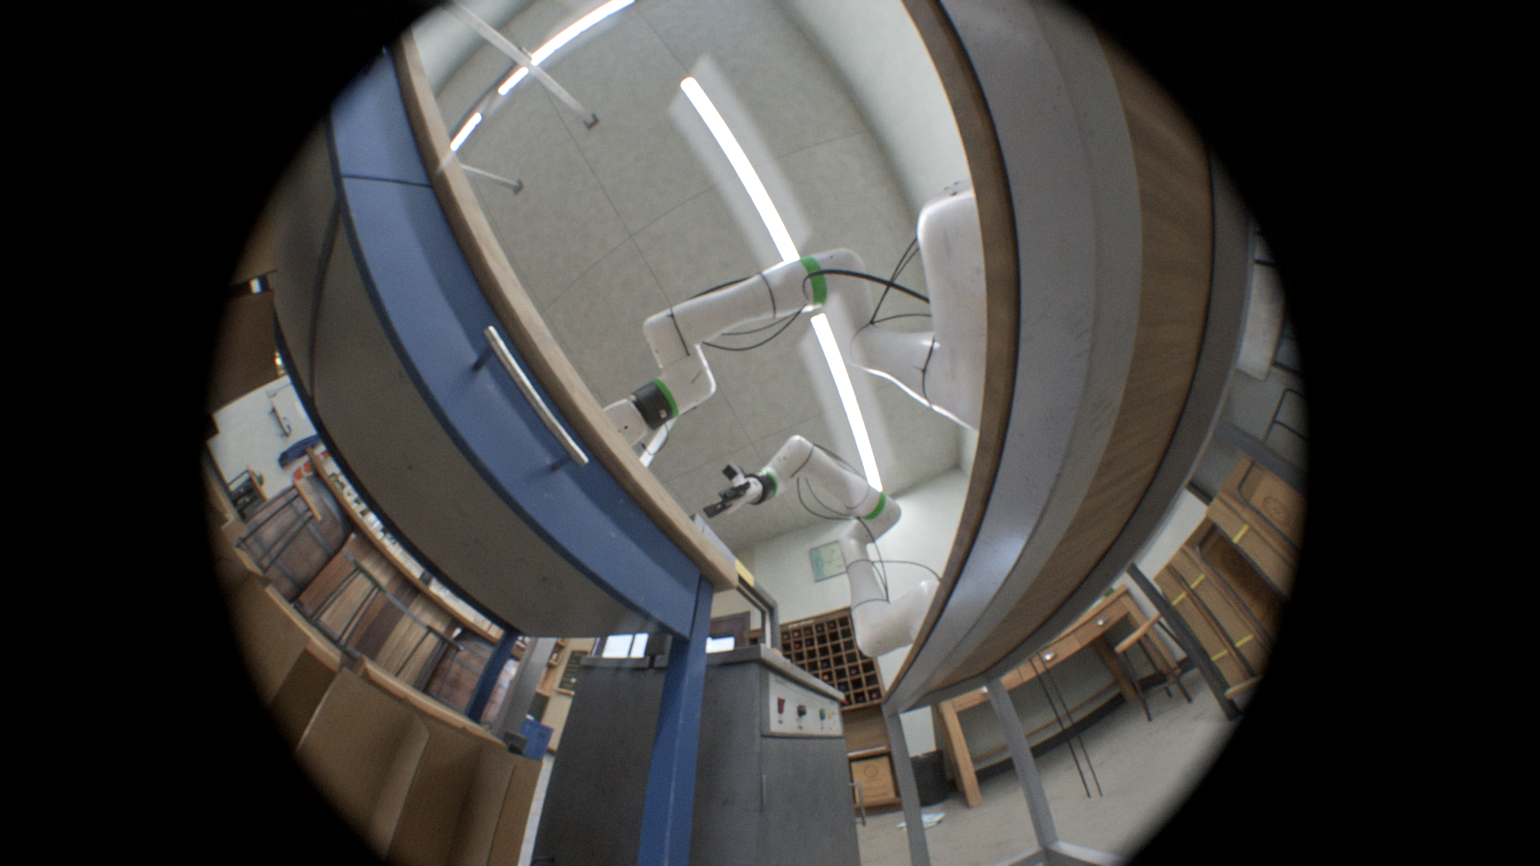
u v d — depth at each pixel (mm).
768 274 505
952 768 910
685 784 173
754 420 2855
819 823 278
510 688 438
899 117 985
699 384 591
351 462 177
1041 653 904
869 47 579
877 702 1466
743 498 688
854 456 3094
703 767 289
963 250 167
